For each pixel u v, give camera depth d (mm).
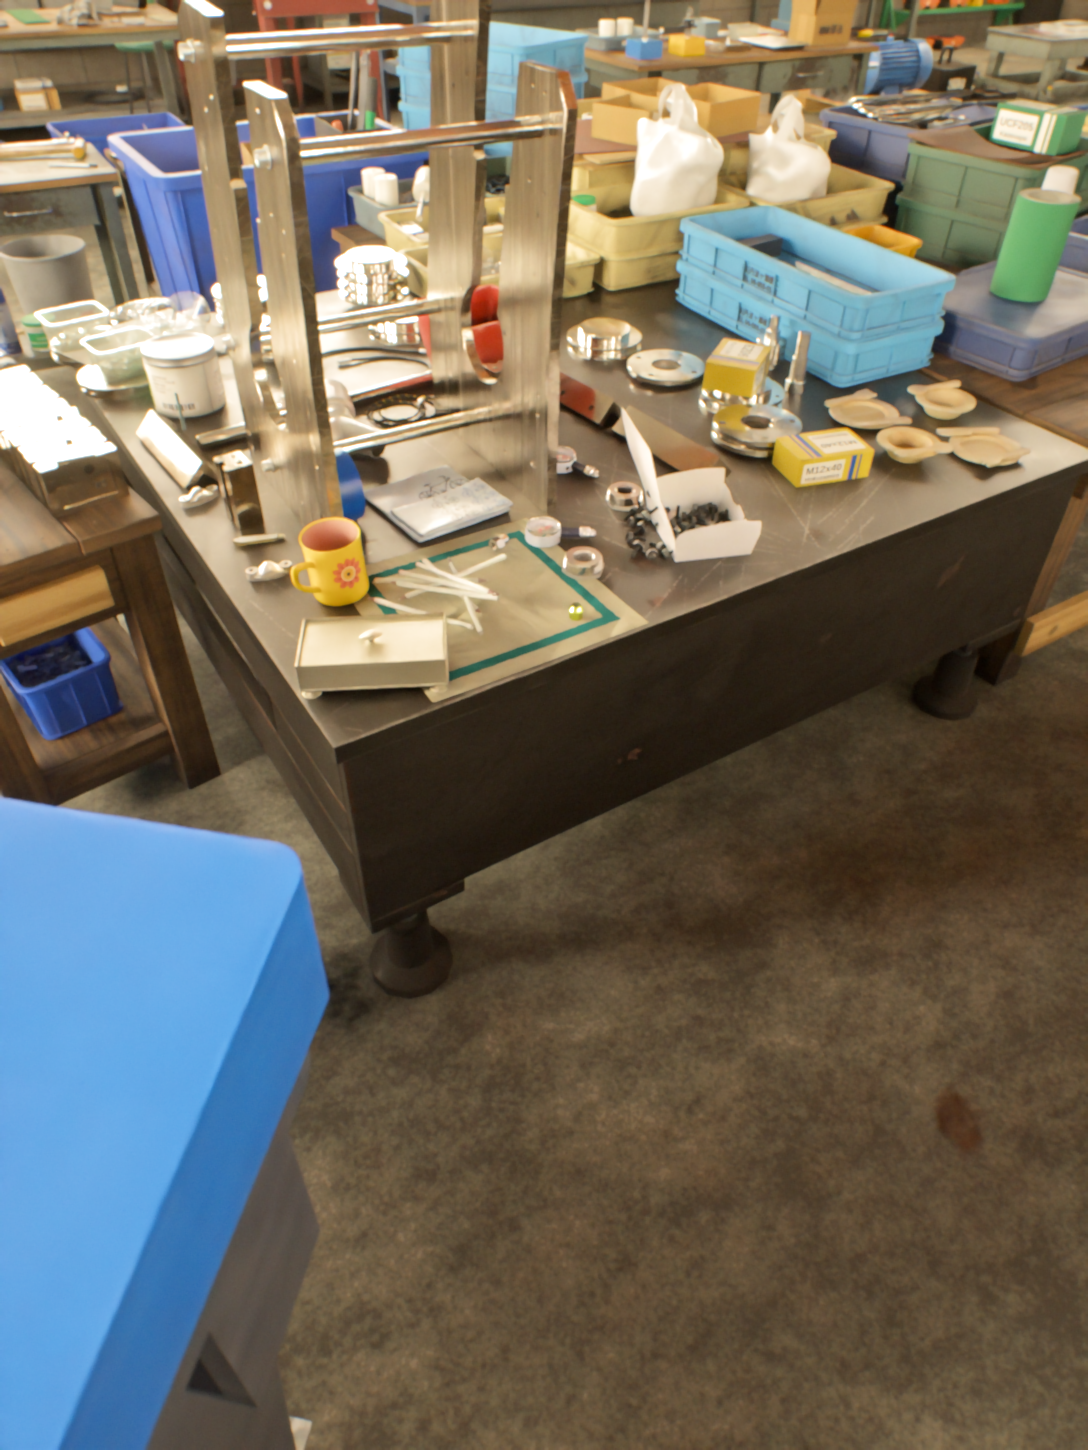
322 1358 1285
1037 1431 1237
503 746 1437
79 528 1621
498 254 2578
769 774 2102
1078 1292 1356
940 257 2706
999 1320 1329
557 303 1446
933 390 2004
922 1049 1627
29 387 1826
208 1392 558
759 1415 1245
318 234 2958
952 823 2004
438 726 1339
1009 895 1868
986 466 1826
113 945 468
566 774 1561
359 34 1380
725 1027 1652
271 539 1595
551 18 5626
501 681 1342
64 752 1884
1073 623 2294
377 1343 1299
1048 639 2270
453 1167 1472
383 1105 1543
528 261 1457
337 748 1245
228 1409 701
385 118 5958
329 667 1281
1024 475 1802
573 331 2221
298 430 1465
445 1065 1594
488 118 3254
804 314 2083
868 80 6867
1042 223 2093
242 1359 523
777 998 1695
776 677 1730
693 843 1954
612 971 1731
